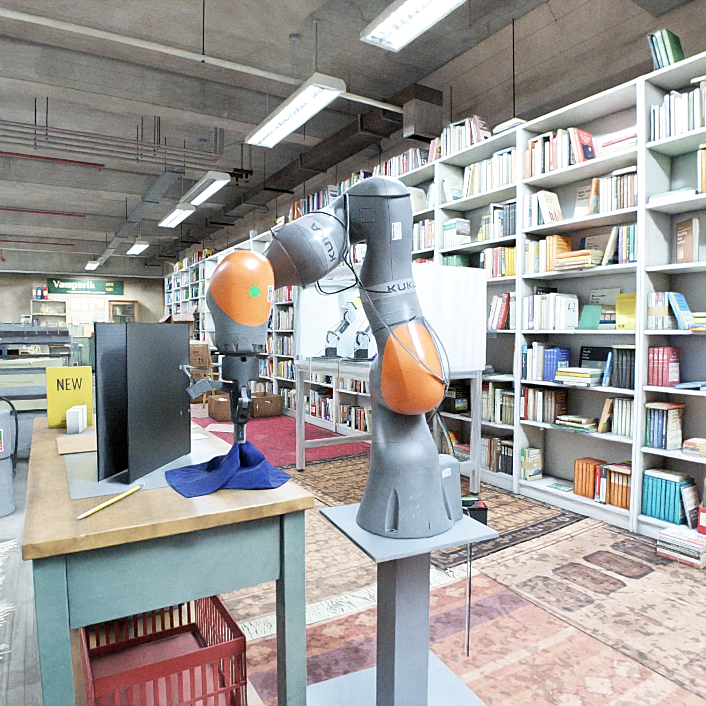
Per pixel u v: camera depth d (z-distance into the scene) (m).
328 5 3.462
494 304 3.492
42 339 4.021
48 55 3.878
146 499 0.918
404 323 1.180
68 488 0.973
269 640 1.730
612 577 2.157
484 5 3.442
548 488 3.116
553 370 3.114
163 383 1.129
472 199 3.652
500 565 2.297
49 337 4.044
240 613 1.899
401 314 1.185
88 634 1.267
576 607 1.924
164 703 1.117
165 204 9.109
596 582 2.117
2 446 2.847
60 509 0.857
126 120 5.387
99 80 4.080
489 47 3.890
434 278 3.025
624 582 2.109
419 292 2.974
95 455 1.232
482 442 3.638
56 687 0.750
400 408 1.191
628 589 2.049
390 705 1.264
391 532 1.180
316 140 5.195
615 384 2.758
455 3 2.567
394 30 2.836
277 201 7.899
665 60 2.449
